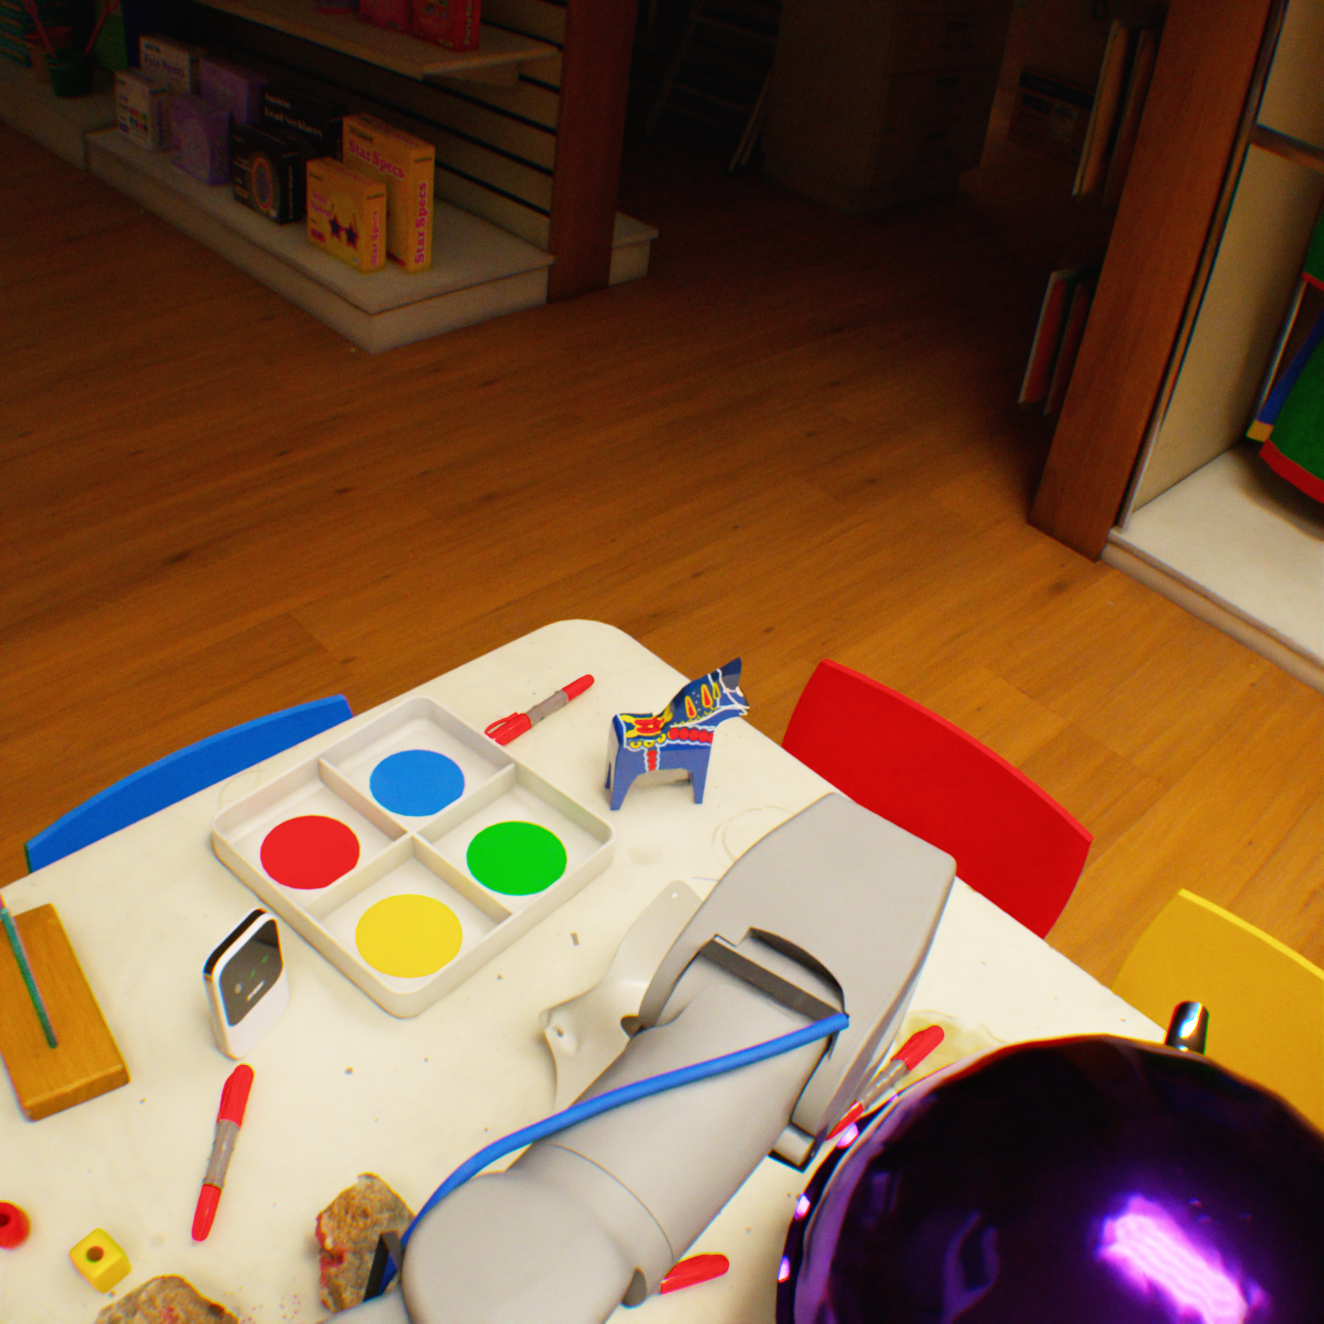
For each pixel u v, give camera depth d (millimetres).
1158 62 1954
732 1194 439
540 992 850
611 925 901
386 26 2771
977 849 1110
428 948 863
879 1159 600
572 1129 425
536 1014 836
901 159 3751
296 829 932
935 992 880
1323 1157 579
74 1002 770
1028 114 4686
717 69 4227
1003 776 1080
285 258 2913
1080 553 2465
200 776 1008
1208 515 2513
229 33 3715
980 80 3816
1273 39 1816
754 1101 444
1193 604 2341
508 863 930
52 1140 714
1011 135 4777
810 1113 463
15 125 3966
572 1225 388
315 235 2933
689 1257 710
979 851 1108
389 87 3229
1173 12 1895
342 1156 738
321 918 870
